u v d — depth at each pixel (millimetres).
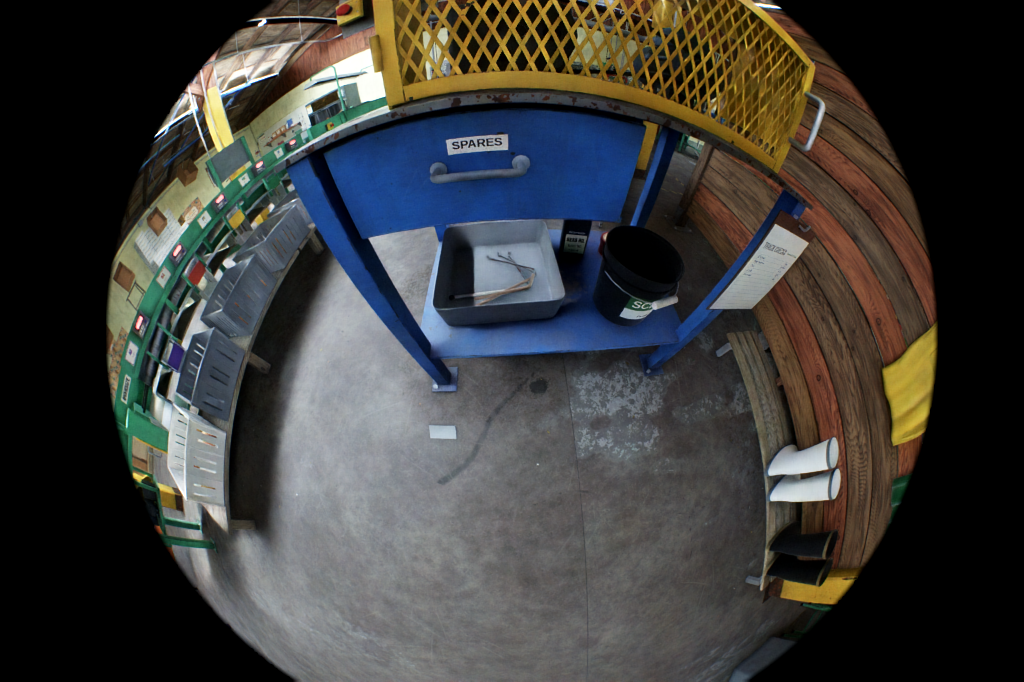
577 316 748
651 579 471
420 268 1209
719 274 1274
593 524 625
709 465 694
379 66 104
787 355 691
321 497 593
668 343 710
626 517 629
